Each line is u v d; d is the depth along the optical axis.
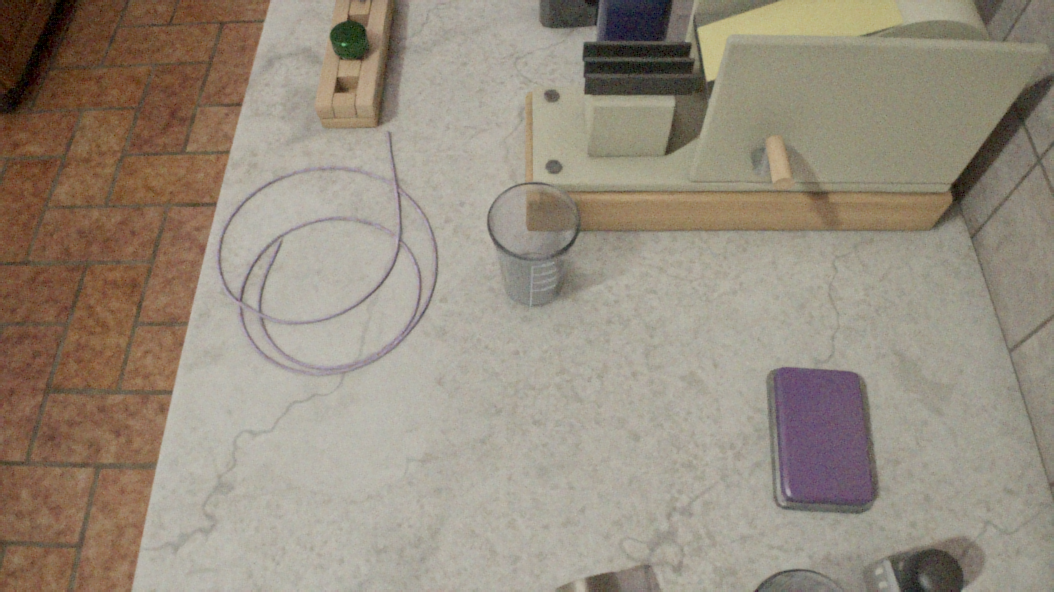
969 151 0.527
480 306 0.575
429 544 0.488
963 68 0.456
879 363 0.551
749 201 0.571
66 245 1.672
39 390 1.498
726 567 0.481
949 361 0.551
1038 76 0.512
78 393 1.497
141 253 1.661
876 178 0.555
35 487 1.398
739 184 0.563
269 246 0.601
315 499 0.502
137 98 1.894
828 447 0.499
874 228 0.603
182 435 0.524
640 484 0.508
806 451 0.498
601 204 0.574
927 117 0.496
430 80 0.690
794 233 0.607
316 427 0.527
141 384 1.506
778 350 0.556
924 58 0.450
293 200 0.624
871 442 0.521
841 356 0.554
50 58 1.974
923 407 0.534
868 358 0.553
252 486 0.506
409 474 0.511
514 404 0.536
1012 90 0.472
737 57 0.452
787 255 0.597
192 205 1.727
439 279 0.586
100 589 1.308
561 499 0.503
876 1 0.472
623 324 0.567
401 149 0.650
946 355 0.554
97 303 1.598
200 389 0.541
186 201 1.731
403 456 0.517
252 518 0.496
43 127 1.850
